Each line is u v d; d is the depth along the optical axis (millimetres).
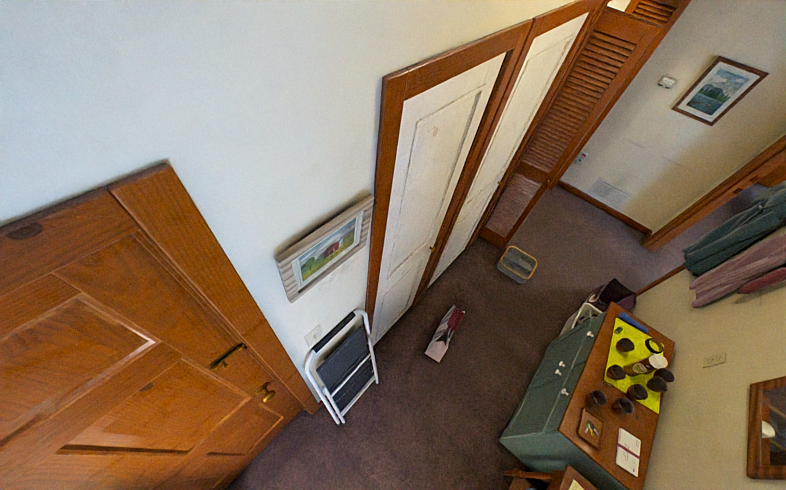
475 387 2272
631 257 3301
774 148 2358
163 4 292
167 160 380
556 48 1406
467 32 730
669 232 3161
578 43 1561
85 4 256
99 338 533
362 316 1553
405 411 2114
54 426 566
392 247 1275
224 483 1661
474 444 2049
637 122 3008
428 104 800
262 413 1470
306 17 407
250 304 682
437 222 1602
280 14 379
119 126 322
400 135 784
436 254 2001
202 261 500
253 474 1806
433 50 669
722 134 2666
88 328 508
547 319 2701
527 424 1825
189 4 307
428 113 829
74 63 271
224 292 589
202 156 411
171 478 1098
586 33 1611
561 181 3847
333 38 458
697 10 2363
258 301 728
